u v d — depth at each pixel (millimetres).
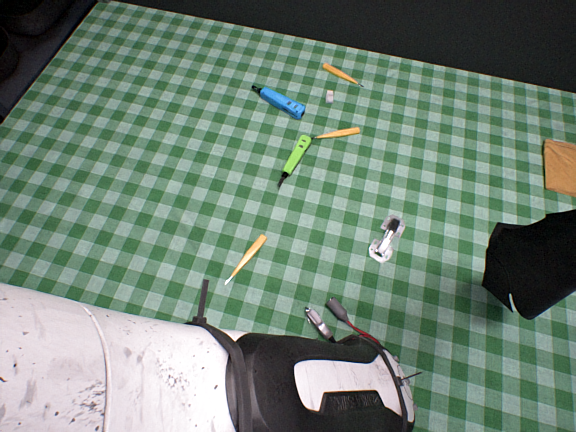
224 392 148
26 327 104
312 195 819
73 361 109
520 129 914
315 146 880
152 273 732
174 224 781
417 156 871
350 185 832
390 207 808
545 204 818
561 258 483
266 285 725
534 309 552
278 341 180
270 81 973
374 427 227
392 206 810
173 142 878
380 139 892
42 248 752
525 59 925
